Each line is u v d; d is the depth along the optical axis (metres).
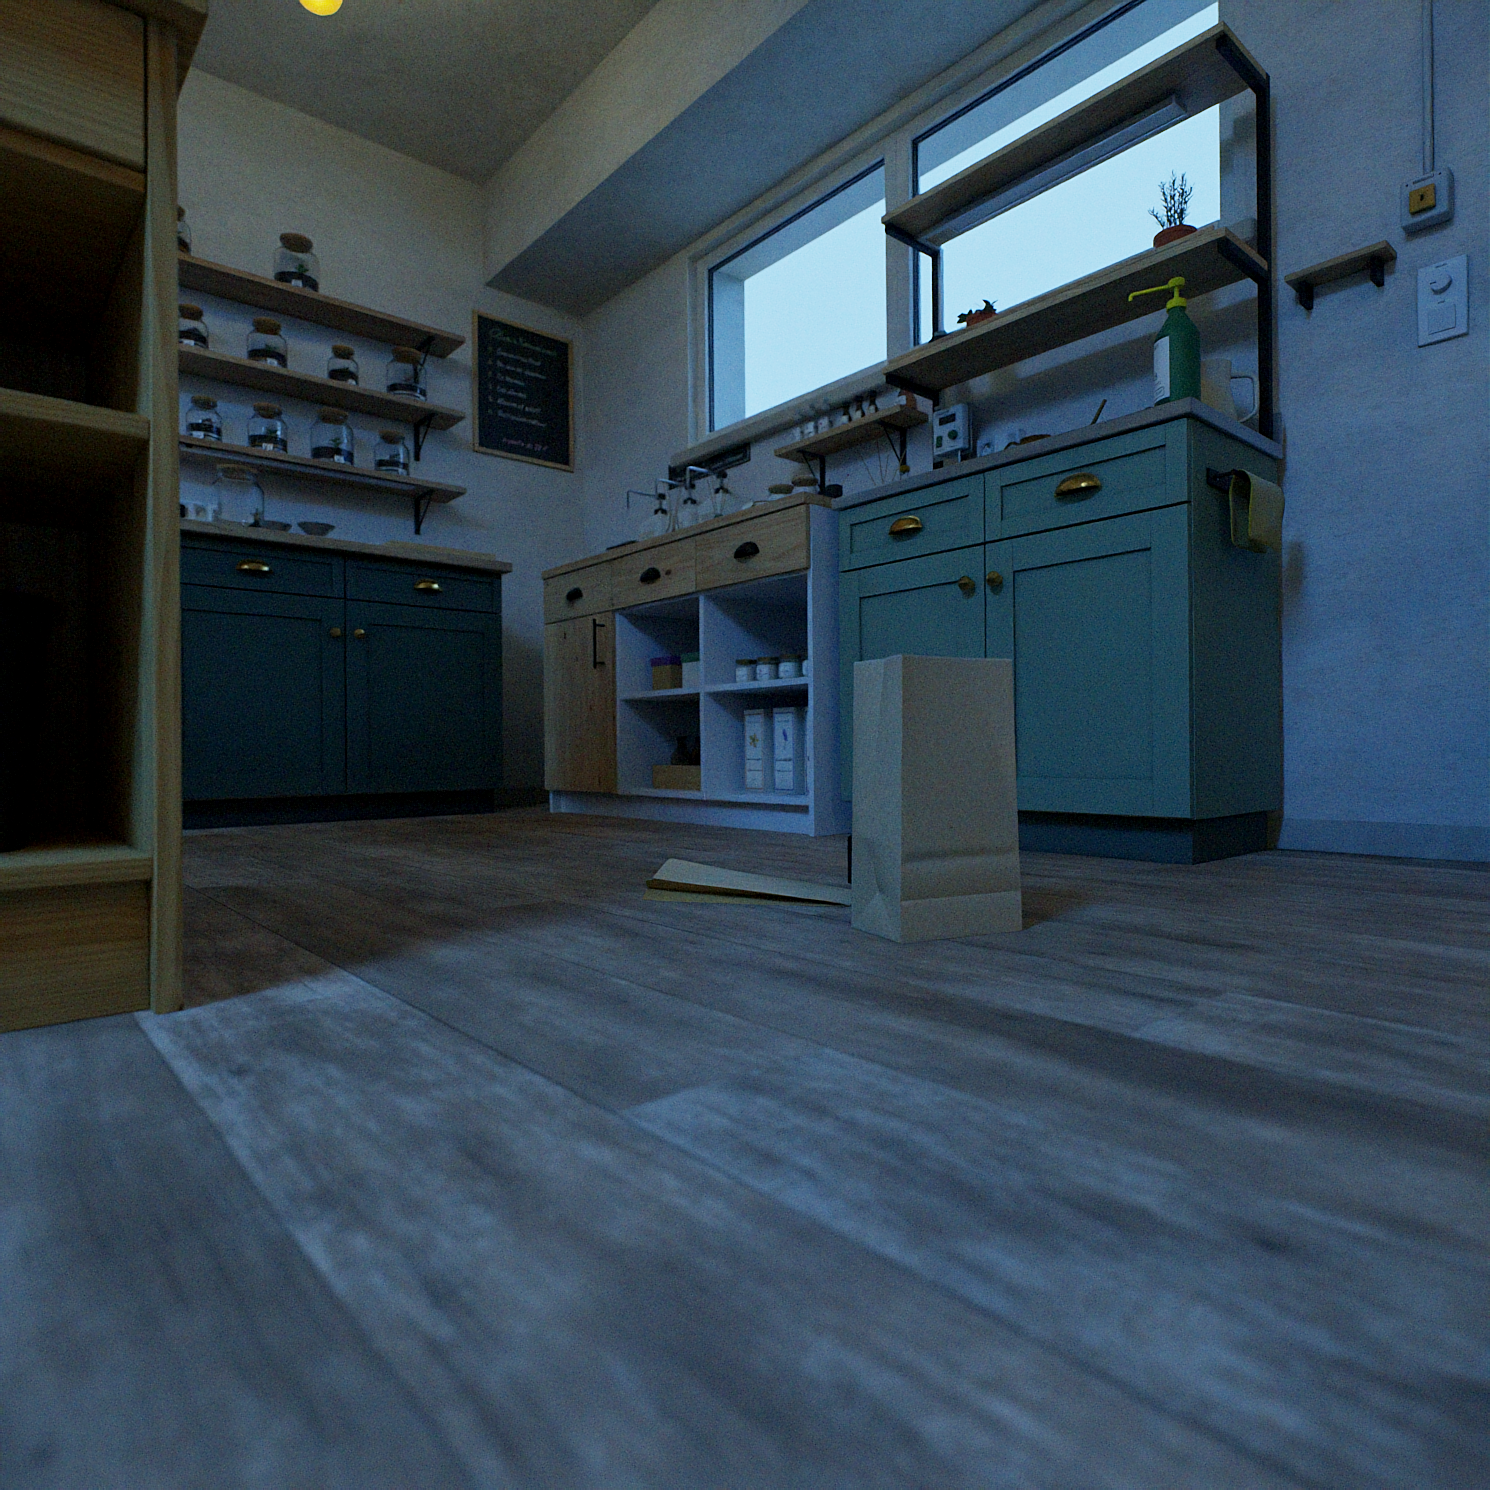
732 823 2.741
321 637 3.009
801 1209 0.466
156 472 0.823
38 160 0.780
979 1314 0.378
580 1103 0.608
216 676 2.814
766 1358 0.352
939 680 1.125
